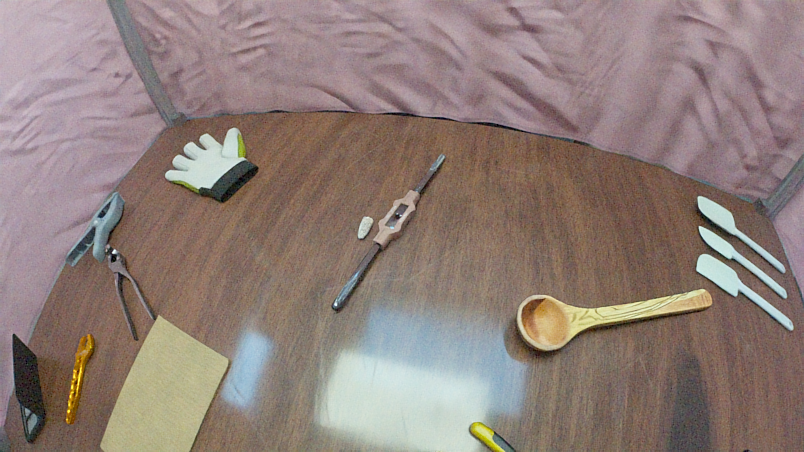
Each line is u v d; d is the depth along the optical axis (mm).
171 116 584
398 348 316
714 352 286
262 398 287
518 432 267
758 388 248
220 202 440
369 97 515
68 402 248
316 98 538
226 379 296
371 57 447
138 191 480
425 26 388
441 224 398
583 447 252
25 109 223
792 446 187
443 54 427
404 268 366
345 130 518
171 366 296
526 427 268
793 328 280
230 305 344
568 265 362
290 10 383
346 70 478
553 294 342
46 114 277
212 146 494
